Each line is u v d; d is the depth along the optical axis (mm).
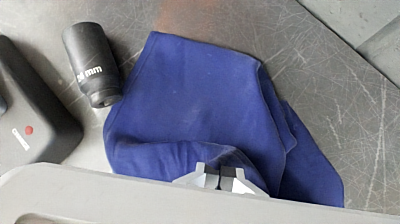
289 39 259
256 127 232
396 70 230
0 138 250
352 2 207
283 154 231
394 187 232
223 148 232
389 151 235
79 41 250
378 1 186
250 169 210
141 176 262
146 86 276
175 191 121
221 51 259
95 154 282
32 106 248
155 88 274
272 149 228
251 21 267
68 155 287
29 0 314
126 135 274
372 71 244
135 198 112
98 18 296
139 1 289
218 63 260
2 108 245
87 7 299
